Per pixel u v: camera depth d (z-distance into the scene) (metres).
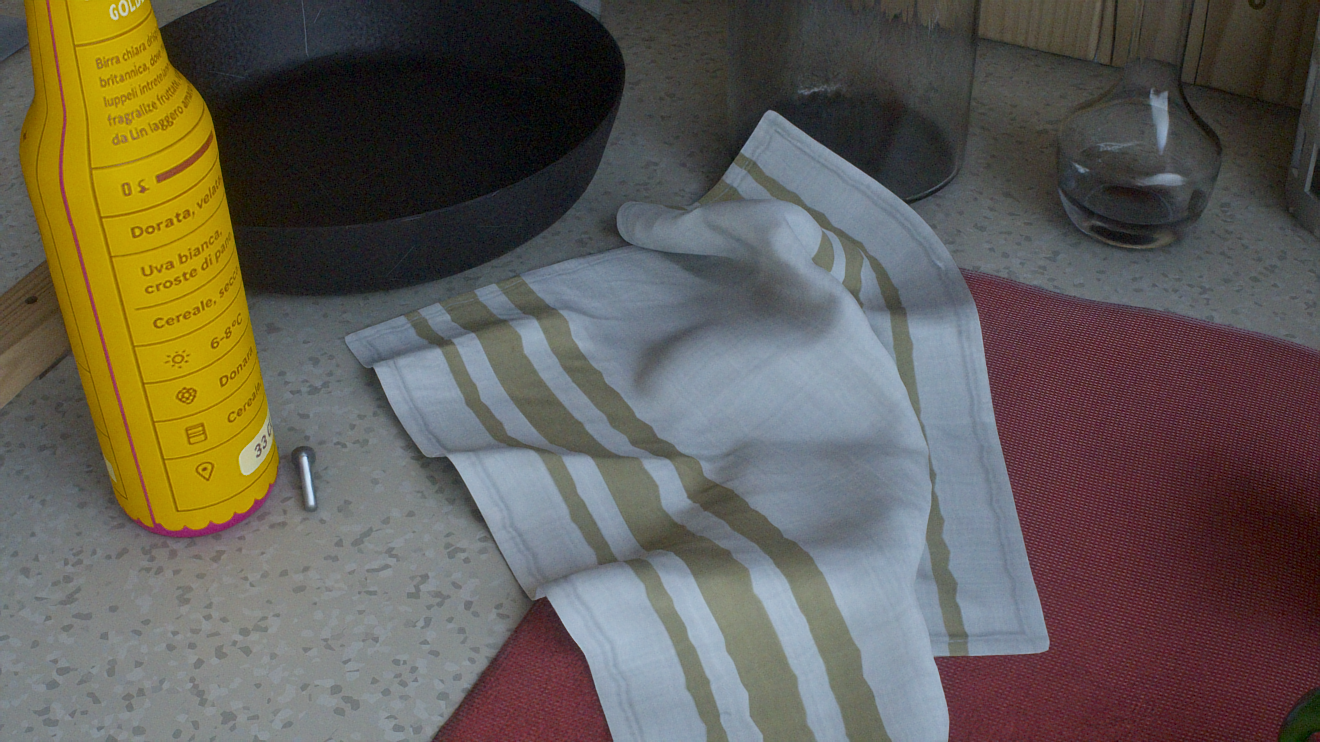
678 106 0.695
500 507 0.491
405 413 0.528
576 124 0.675
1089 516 0.489
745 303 0.564
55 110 0.402
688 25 0.758
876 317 0.539
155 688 0.440
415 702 0.437
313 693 0.439
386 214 0.625
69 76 0.395
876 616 0.430
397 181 0.645
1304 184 0.612
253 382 0.475
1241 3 0.675
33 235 0.626
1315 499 0.492
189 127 0.416
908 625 0.426
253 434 0.481
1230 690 0.432
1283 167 0.653
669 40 0.746
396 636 0.456
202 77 0.695
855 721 0.422
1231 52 0.690
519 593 0.469
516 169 0.650
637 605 0.438
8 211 0.641
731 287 0.581
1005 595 0.461
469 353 0.548
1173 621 0.453
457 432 0.523
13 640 0.454
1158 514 0.489
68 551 0.484
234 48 0.704
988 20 0.736
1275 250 0.604
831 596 0.433
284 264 0.562
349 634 0.457
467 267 0.586
